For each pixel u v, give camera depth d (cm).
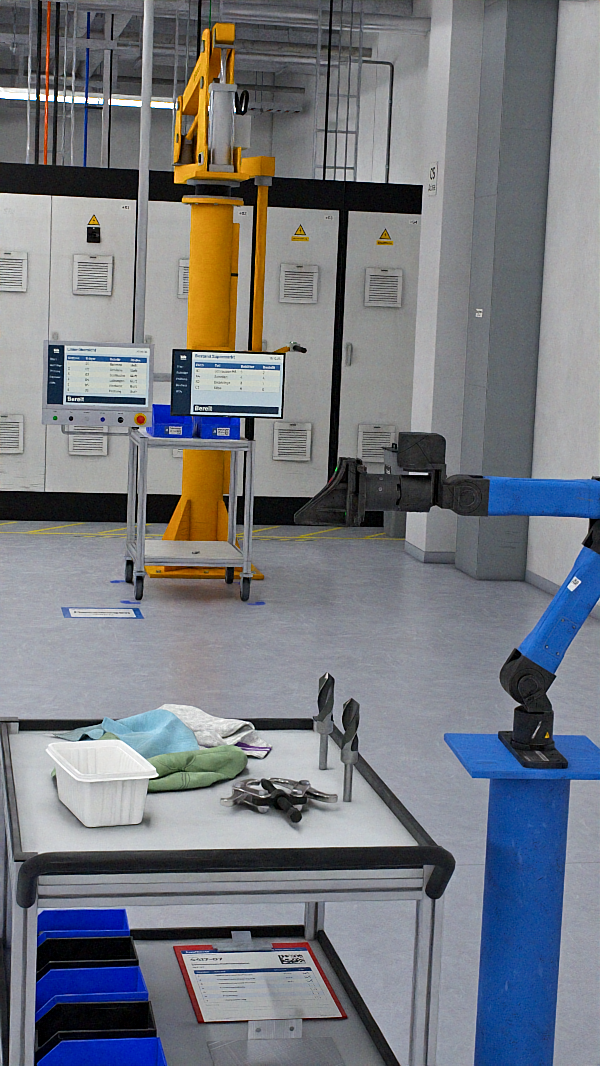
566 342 1021.6
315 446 1292.7
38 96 1260.8
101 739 277.7
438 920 238.4
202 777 270.3
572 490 282.6
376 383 1294.8
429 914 238.0
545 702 284.9
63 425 881.2
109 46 1295.3
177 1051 264.9
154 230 1251.9
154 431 956.0
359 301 1284.8
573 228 1013.3
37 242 1238.4
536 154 1053.9
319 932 311.6
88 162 1951.6
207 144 1058.0
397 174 1418.9
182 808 259.8
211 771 274.9
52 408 877.5
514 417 1072.3
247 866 224.3
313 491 1296.8
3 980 284.2
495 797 288.0
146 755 279.8
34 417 1253.6
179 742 285.7
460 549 1116.5
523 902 286.7
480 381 1080.4
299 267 1271.3
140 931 308.9
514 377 1069.1
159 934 309.6
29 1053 230.5
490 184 1067.1
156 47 1517.8
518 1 1040.1
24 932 229.3
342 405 1292.4
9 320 1241.9
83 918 300.9
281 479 1291.3
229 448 957.4
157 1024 274.3
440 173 1118.6
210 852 223.5
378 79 1488.4
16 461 1255.3
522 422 1073.6
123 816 249.8
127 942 289.1
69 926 300.7
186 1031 272.2
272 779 269.0
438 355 1125.5
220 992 286.5
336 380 1289.8
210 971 295.2
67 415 879.2
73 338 1251.4
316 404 1288.8
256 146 1982.3
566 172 1026.5
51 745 260.5
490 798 289.9
